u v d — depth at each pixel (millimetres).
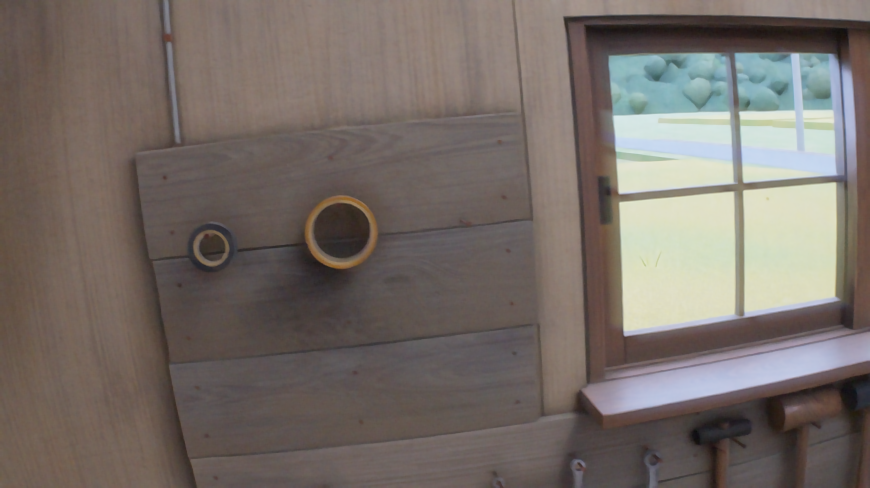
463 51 981
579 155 1036
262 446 1028
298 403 1023
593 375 1094
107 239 977
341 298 1003
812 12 1019
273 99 968
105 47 931
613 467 1090
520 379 1049
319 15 955
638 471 1096
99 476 1034
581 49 1010
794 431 1119
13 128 935
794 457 1128
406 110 988
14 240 962
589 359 1090
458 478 1066
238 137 972
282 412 1023
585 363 1074
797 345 1126
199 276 979
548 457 1075
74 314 989
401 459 1052
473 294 1020
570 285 1051
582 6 986
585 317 1090
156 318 1002
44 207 959
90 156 955
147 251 985
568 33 1006
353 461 1045
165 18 926
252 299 991
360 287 1003
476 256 1011
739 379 1029
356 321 1010
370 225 943
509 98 998
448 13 971
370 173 979
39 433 1013
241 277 985
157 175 950
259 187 967
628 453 1089
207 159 954
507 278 1021
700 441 1068
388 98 983
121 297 992
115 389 1013
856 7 1025
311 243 927
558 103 1006
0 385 995
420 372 1032
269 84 964
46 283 977
